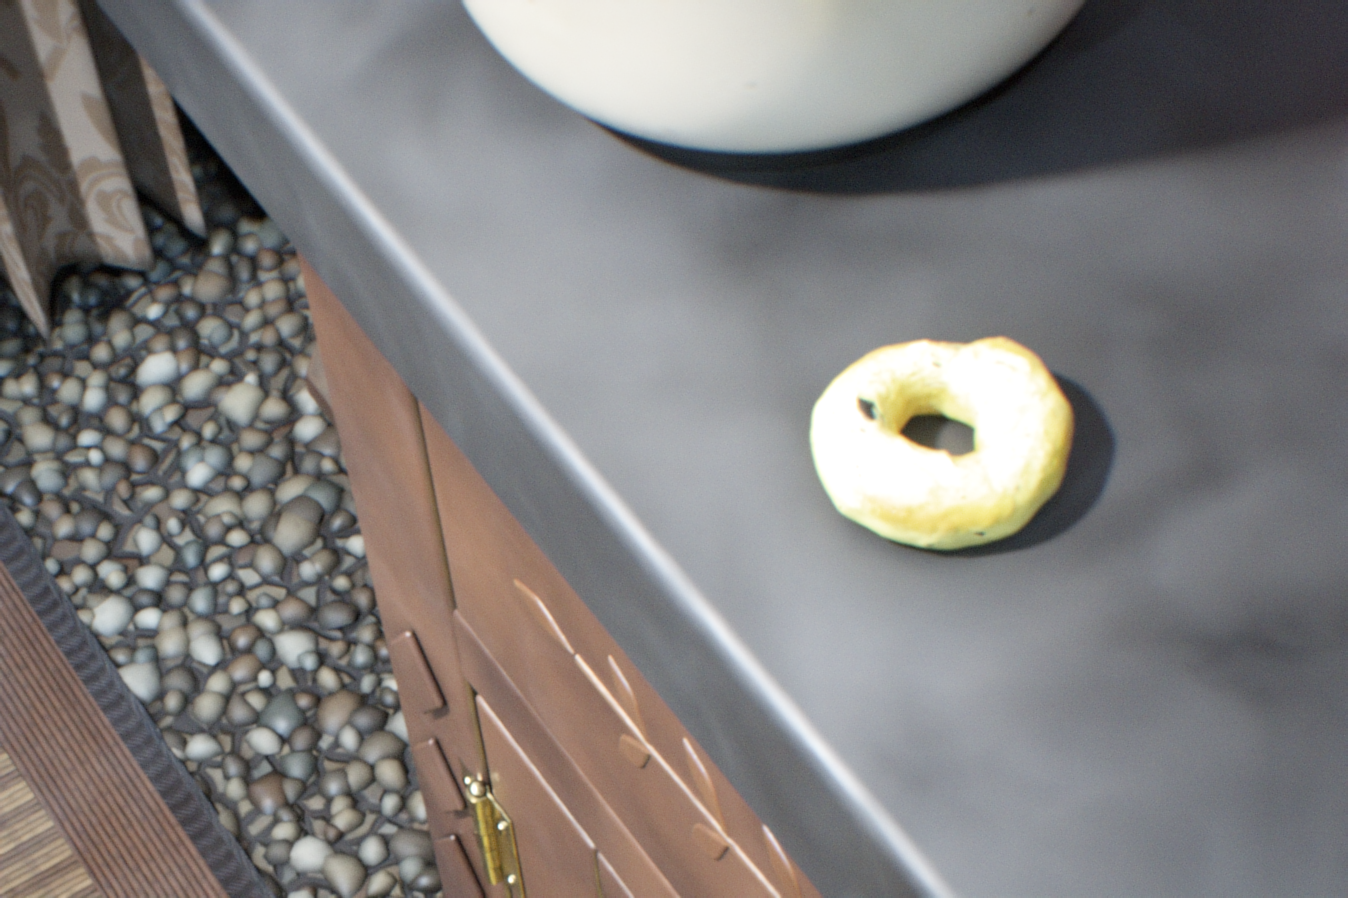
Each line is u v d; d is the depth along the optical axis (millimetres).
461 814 812
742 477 441
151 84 1558
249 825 1495
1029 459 421
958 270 455
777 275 460
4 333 1693
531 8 447
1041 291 450
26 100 1547
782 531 435
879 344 450
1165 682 411
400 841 1468
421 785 842
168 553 1593
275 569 1573
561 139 481
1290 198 452
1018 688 415
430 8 501
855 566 429
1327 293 442
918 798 408
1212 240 450
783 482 439
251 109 504
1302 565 418
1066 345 444
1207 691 410
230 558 1585
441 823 845
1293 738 404
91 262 1653
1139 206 456
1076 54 474
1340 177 453
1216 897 393
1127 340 443
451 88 491
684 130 455
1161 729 408
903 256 458
